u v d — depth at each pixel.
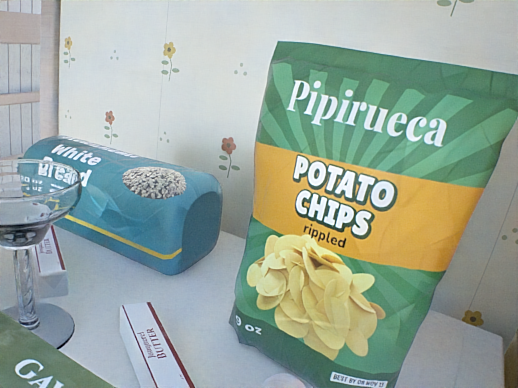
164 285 0.479
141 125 0.721
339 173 0.283
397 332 0.290
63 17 0.766
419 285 0.275
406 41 0.447
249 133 0.604
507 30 0.386
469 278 0.475
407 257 0.272
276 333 0.350
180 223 0.462
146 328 0.353
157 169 0.497
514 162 0.415
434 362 0.389
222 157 0.642
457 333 0.438
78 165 0.528
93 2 0.710
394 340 0.292
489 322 0.473
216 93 0.617
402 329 0.290
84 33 0.744
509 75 0.230
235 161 0.631
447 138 0.241
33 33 1.671
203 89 0.628
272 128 0.320
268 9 0.533
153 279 0.489
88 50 0.749
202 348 0.384
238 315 0.371
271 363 0.373
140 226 0.477
